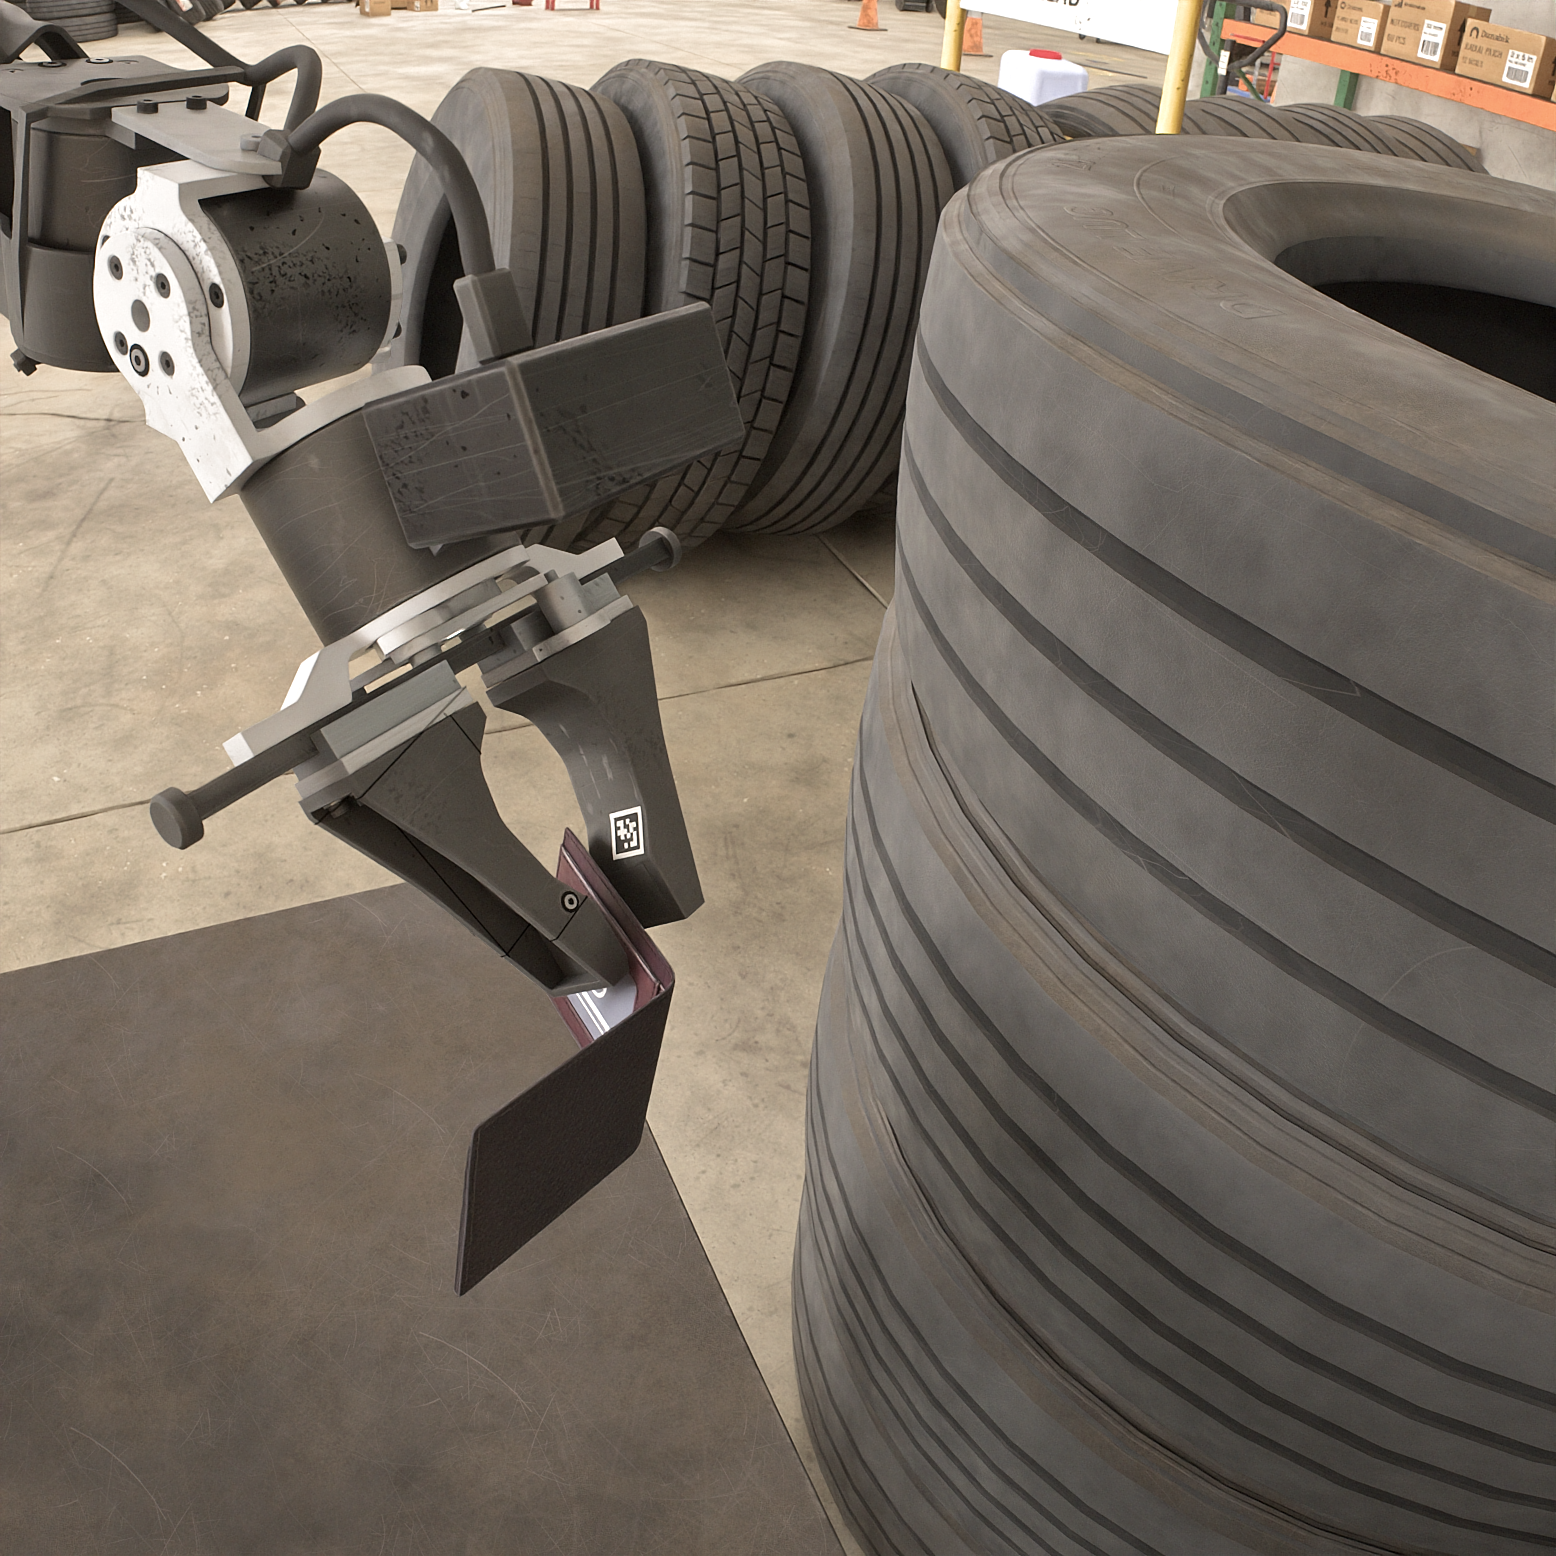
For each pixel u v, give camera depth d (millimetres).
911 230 2177
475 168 2016
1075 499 500
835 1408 1078
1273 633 428
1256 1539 662
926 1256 813
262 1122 495
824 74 2258
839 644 2484
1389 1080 463
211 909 1803
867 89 2277
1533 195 907
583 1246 462
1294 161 859
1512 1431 511
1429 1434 537
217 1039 528
